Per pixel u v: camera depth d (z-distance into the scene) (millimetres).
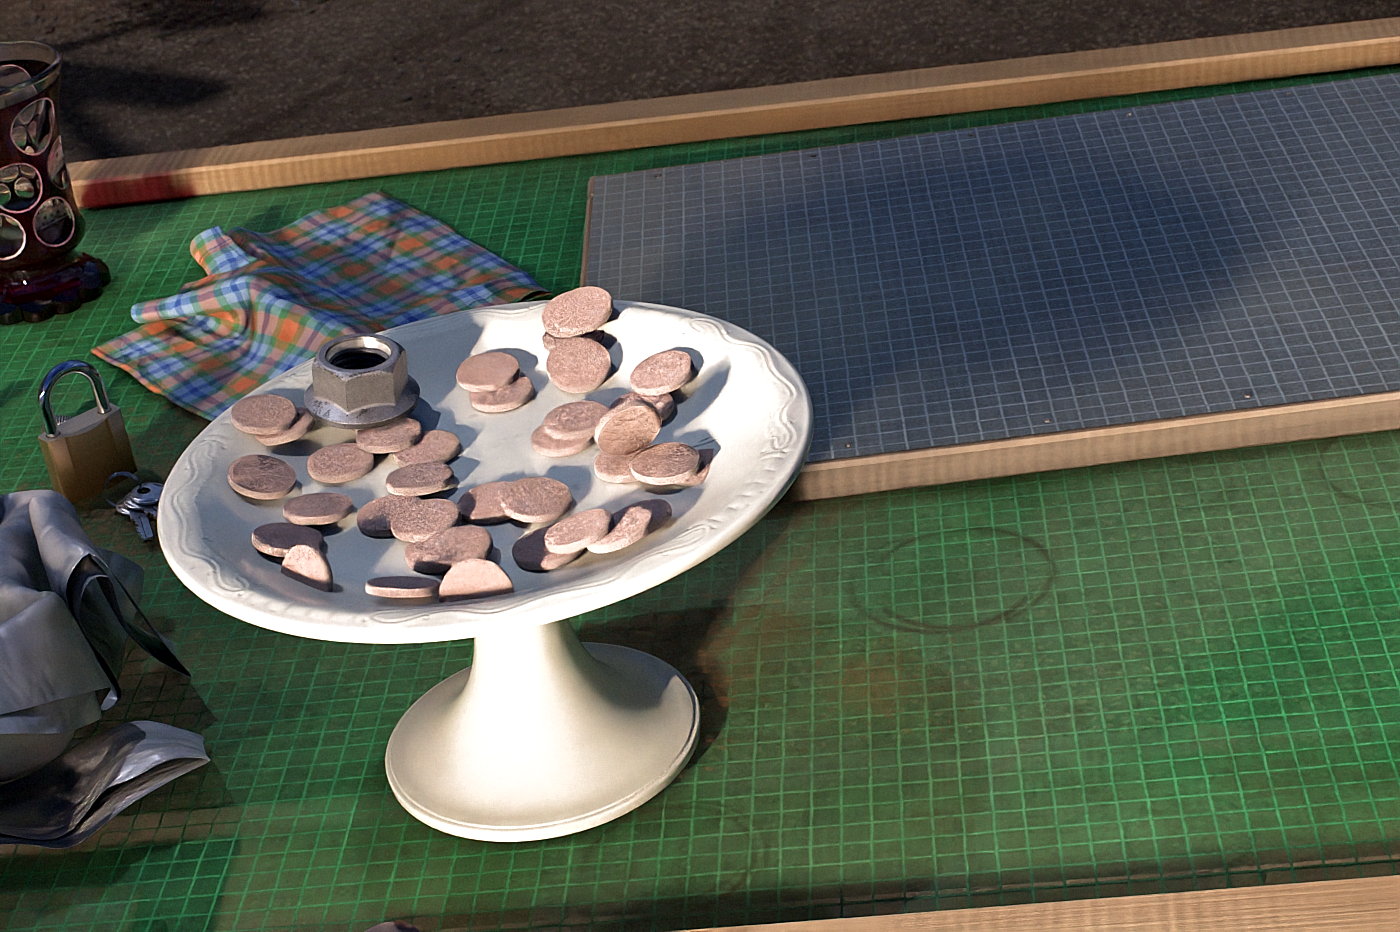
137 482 1169
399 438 930
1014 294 1204
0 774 955
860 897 863
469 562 828
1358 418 1078
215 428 942
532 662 926
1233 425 1079
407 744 966
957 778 915
